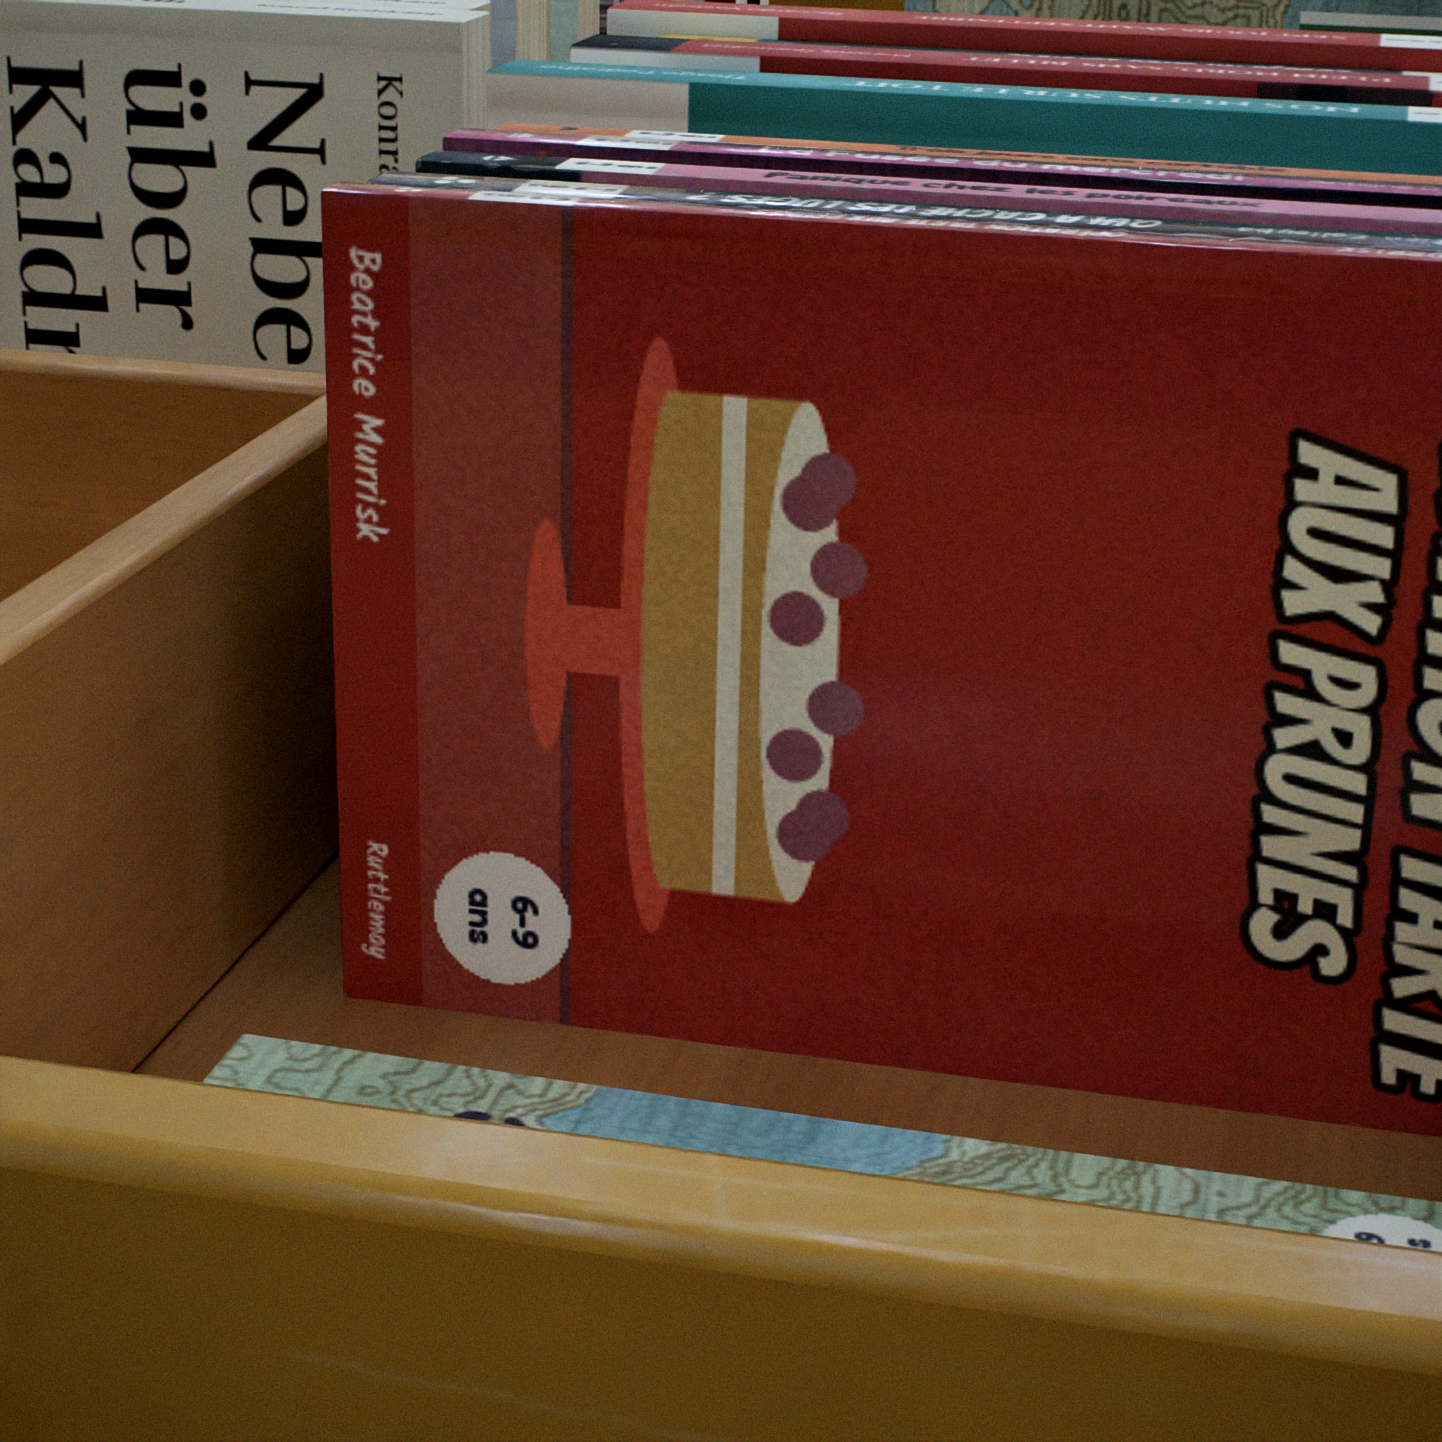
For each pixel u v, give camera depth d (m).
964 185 0.458
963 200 0.452
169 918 0.471
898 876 0.460
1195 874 0.448
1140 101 0.517
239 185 0.681
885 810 0.456
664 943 0.474
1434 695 0.429
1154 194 0.454
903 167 0.478
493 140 0.494
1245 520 0.426
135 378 0.561
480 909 0.480
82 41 0.678
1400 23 0.885
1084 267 0.419
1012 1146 0.387
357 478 0.458
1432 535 0.421
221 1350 0.242
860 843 0.459
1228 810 0.443
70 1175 0.239
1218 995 0.454
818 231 0.427
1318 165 0.509
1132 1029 0.459
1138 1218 0.231
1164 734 0.441
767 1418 0.231
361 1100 0.395
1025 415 0.429
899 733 0.451
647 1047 0.477
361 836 0.481
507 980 0.484
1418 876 0.439
